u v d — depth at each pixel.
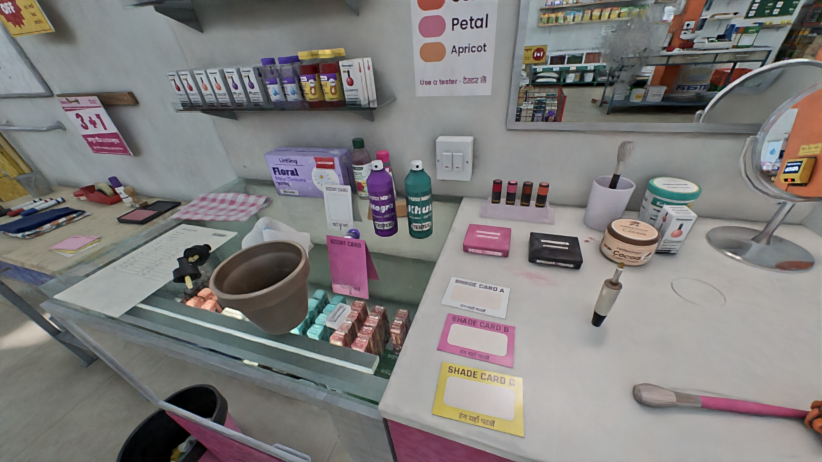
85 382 1.385
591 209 0.538
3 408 1.306
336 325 0.394
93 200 1.118
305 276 0.366
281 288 0.335
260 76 0.599
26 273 0.900
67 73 0.910
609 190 0.497
